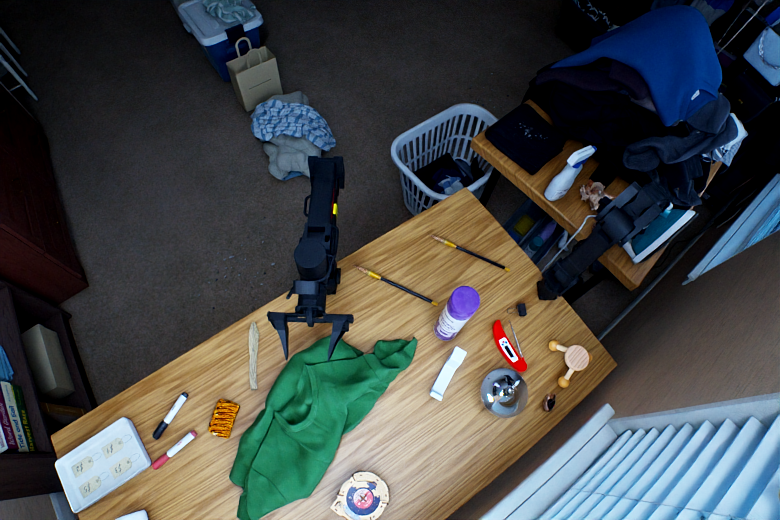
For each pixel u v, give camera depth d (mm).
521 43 2828
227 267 1918
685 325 964
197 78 2483
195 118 2324
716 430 519
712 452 467
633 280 1179
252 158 2206
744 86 1540
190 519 825
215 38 2097
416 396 984
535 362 1034
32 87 2426
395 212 2100
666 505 428
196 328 1780
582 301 1944
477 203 1237
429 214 1210
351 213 2083
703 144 1122
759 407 445
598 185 1245
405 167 1730
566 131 1392
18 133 1781
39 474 1144
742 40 2103
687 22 1000
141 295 1828
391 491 885
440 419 962
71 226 1966
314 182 925
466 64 2660
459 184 1978
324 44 2675
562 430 990
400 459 918
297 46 2655
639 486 525
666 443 591
